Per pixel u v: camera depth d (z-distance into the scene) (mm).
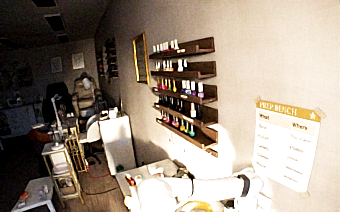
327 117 417
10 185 2364
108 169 2878
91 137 2955
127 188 1166
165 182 472
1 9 2196
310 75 444
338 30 364
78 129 3273
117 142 2566
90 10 2919
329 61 390
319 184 456
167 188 450
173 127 1140
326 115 419
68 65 5541
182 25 1007
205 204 914
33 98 5149
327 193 442
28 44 4397
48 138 2903
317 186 462
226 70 778
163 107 1205
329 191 437
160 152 1730
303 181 501
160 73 1150
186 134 1014
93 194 2223
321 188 453
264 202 655
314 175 467
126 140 2621
